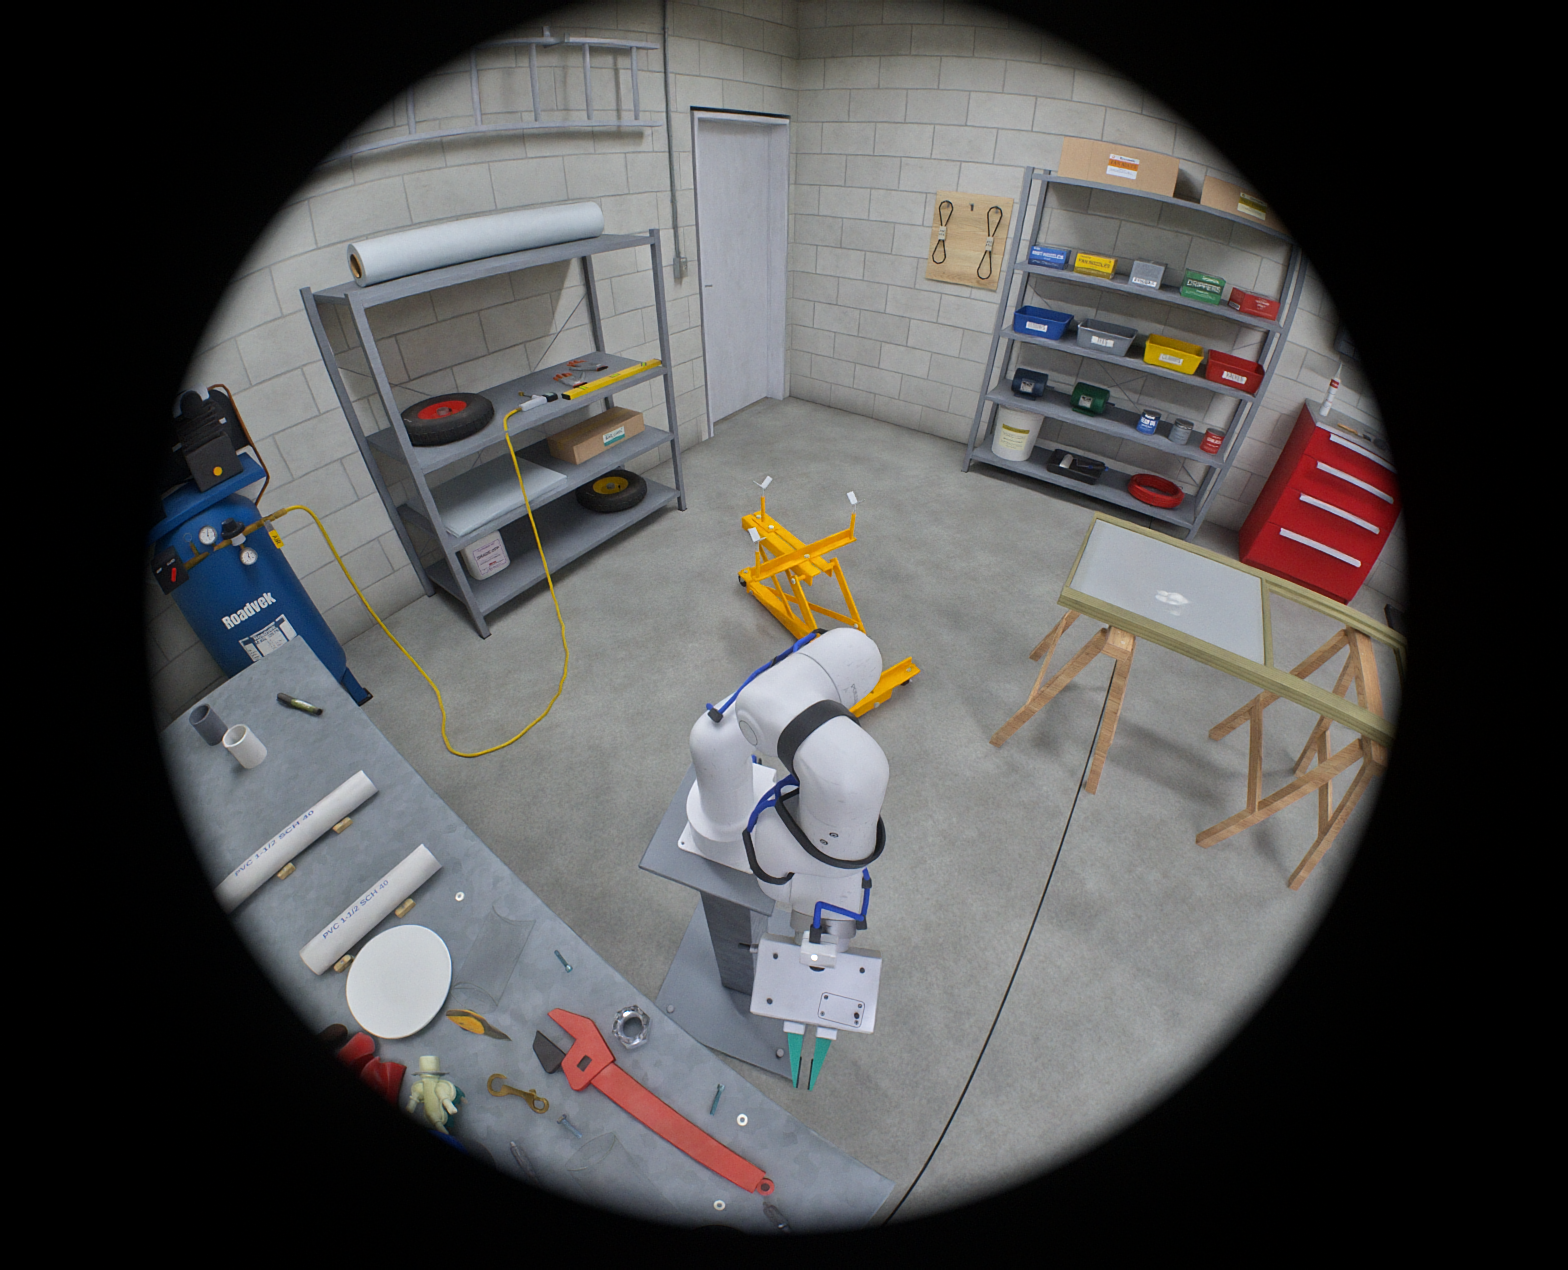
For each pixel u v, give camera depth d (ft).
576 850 5.725
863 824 1.591
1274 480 9.413
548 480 8.276
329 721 3.372
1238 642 4.718
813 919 1.744
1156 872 5.506
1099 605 5.075
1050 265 9.352
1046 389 11.590
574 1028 2.141
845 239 12.350
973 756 6.691
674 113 8.872
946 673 7.728
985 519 10.830
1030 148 9.268
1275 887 5.227
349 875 2.620
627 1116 1.939
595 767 6.510
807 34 10.035
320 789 2.991
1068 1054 4.252
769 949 1.961
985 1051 4.329
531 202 7.647
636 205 9.162
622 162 8.549
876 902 5.373
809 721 1.572
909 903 5.362
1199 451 9.520
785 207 12.320
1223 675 7.691
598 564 9.552
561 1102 1.958
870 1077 4.210
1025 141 9.242
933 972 4.860
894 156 10.717
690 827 2.688
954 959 4.943
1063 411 10.635
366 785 2.908
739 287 12.924
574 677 7.580
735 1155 1.823
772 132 11.423
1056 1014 4.523
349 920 2.314
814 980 1.905
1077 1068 4.152
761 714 1.633
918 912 5.292
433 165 6.279
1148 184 7.701
